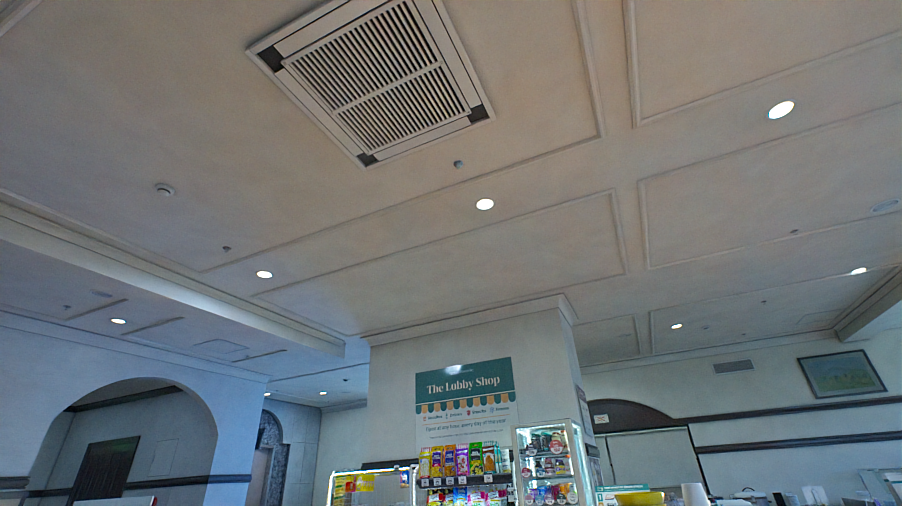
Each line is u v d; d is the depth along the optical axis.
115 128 2.153
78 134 2.175
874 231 3.597
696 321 5.529
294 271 3.650
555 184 2.771
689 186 2.874
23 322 4.185
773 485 5.743
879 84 2.178
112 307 4.103
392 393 4.867
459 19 1.748
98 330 4.620
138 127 2.156
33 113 2.044
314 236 3.133
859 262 4.150
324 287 3.970
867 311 5.268
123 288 3.291
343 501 4.039
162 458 6.077
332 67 1.877
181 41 1.765
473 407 4.357
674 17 1.793
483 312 4.735
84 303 3.986
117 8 1.633
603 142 2.445
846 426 5.692
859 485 5.388
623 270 4.008
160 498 5.736
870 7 1.803
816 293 4.853
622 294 4.546
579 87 2.089
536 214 3.039
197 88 1.971
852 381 5.864
